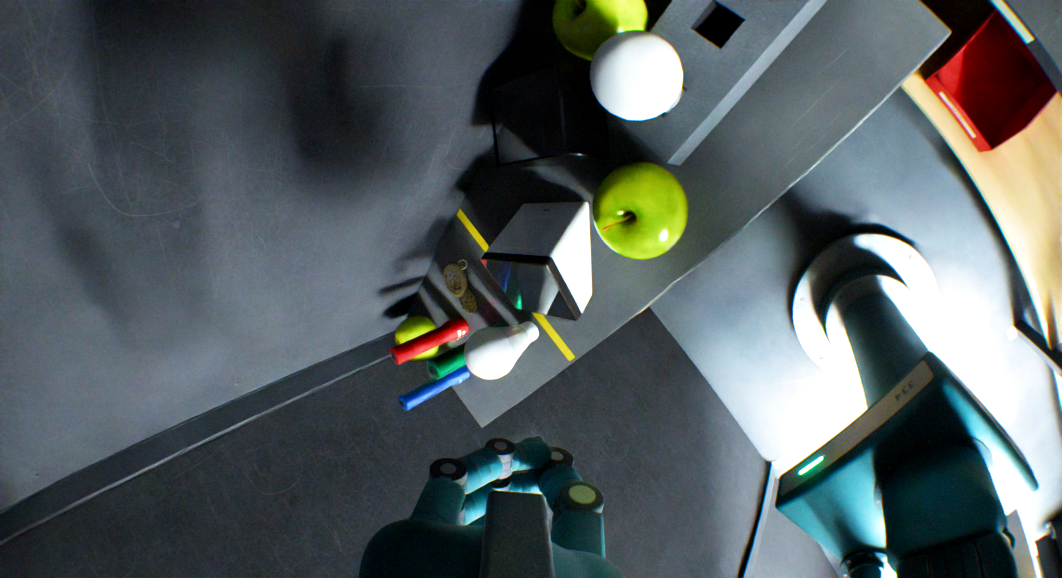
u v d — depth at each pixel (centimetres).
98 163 10.6
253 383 44.8
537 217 35.6
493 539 6.1
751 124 22.4
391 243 43.0
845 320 76.9
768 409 112.9
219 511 34.4
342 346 57.2
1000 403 53.7
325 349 53.6
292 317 40.1
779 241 95.4
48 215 8.9
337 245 35.9
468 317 52.6
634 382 100.0
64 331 13.8
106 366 19.9
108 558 19.4
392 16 18.5
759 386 113.1
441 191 40.9
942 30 10.1
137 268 17.9
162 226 17.7
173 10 8.5
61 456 18.0
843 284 77.1
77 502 19.5
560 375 86.5
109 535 21.3
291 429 47.8
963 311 60.8
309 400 52.1
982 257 53.4
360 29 17.9
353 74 20.7
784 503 40.4
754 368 112.7
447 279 51.0
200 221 20.4
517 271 33.5
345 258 38.8
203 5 9.6
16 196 6.1
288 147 21.9
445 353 40.4
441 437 61.8
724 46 18.6
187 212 18.8
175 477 32.7
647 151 28.6
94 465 24.0
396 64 22.3
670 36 20.5
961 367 63.5
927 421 25.5
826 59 16.9
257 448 42.9
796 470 43.1
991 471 19.2
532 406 76.8
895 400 30.4
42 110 5.3
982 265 53.9
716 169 25.5
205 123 15.3
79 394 17.9
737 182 24.8
